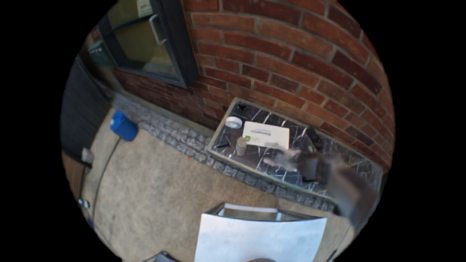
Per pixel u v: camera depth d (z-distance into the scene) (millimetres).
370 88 284
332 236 974
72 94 984
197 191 1410
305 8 234
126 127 1512
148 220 1249
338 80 374
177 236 1180
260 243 451
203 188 1422
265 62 497
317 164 267
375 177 478
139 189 1417
